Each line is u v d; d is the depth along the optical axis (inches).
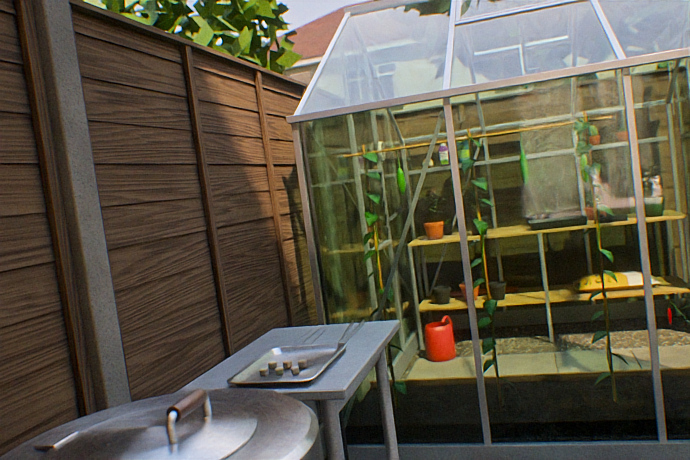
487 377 120.09
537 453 97.80
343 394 58.95
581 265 189.76
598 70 89.21
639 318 180.73
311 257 105.10
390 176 196.76
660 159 180.91
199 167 82.58
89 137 61.27
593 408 101.17
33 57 55.16
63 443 41.40
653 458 93.06
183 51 81.59
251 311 93.68
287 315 106.38
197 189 81.98
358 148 165.88
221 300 83.60
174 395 50.40
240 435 38.91
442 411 108.79
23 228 53.07
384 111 196.42
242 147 96.67
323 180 128.02
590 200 177.64
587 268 189.31
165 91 77.01
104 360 58.18
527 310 190.19
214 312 82.72
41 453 41.17
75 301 56.93
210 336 81.27
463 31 151.92
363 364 66.30
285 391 60.67
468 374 151.14
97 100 64.37
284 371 67.21
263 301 97.62
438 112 197.20
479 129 189.07
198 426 39.82
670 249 176.05
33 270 53.73
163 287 72.22
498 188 194.31
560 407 103.46
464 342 180.51
